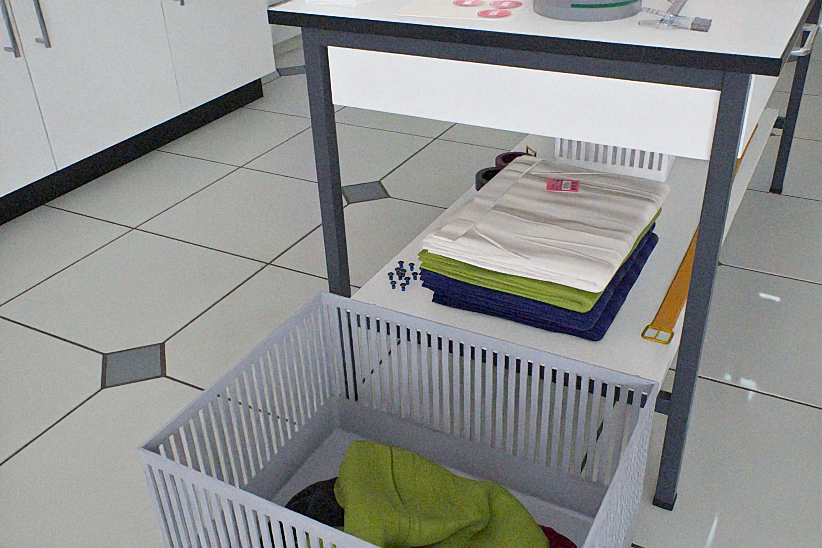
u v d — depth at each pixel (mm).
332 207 1150
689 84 834
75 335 1540
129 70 2127
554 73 906
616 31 856
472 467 1169
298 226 1897
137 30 2122
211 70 2399
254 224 1915
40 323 1581
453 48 944
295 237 1850
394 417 1200
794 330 1467
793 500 1123
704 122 852
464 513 989
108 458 1246
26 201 2007
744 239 1764
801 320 1493
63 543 1105
